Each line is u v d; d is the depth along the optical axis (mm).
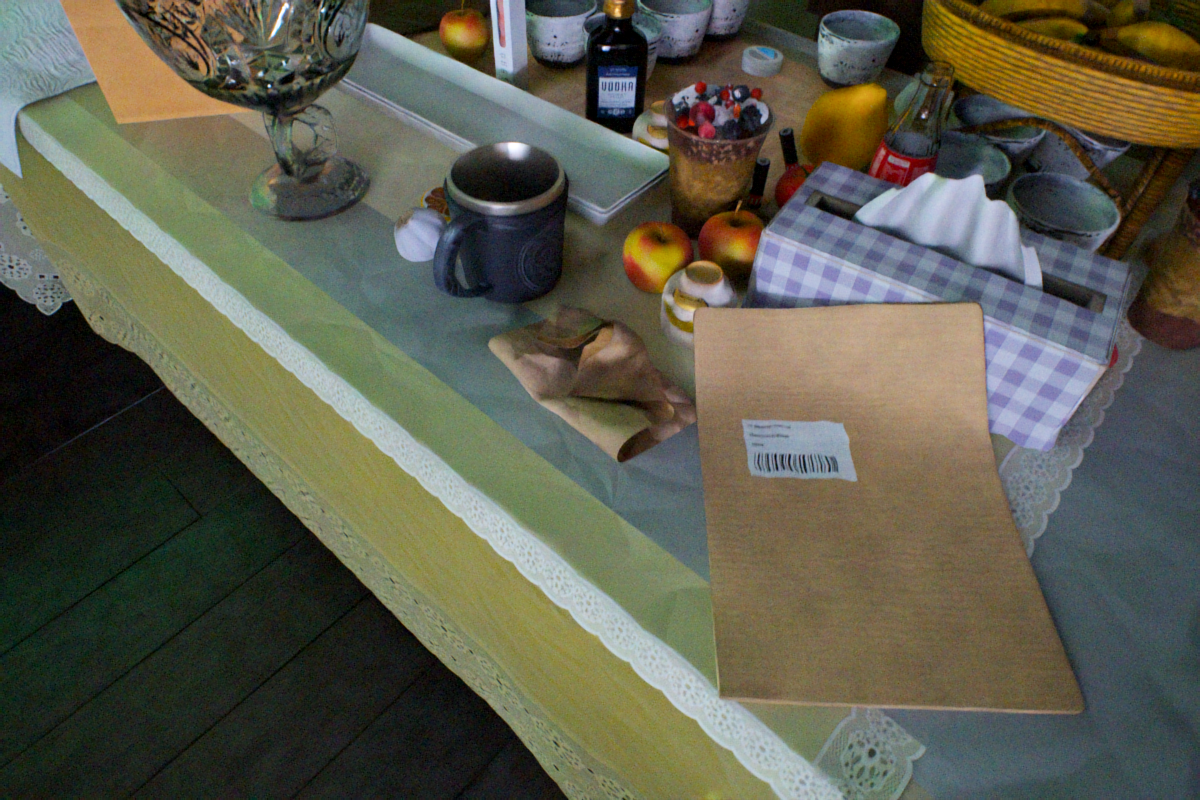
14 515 1313
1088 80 586
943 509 498
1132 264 690
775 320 565
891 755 398
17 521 1305
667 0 930
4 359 1558
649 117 733
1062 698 416
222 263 646
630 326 612
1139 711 416
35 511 1320
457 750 1082
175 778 1044
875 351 544
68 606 1206
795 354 562
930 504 501
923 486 510
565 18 846
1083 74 585
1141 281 674
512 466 515
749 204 722
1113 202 637
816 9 1041
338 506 879
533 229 566
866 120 710
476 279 613
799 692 414
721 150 600
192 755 1065
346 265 651
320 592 1238
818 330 556
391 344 590
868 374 548
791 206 576
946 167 727
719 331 563
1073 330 492
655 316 621
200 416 1249
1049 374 496
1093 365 476
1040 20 628
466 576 665
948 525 490
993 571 469
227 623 1197
